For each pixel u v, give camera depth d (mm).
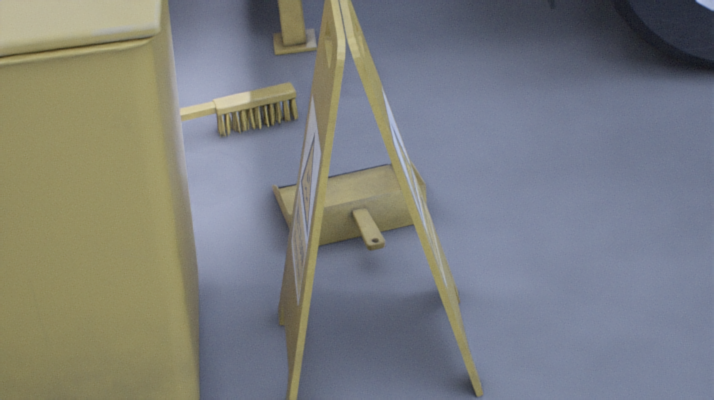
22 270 1977
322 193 1995
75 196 1917
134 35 1784
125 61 1809
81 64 1805
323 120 1994
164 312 2042
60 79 1814
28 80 1810
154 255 1984
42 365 2078
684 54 2877
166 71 2052
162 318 2048
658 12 2818
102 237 1959
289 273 2270
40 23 1809
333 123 1946
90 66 1808
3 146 1861
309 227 2060
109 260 1982
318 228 2021
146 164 1900
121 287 2010
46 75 1809
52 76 1810
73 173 1896
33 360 2071
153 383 2116
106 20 1798
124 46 1783
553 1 2778
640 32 2856
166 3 2168
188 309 2105
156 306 2035
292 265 2237
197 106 2859
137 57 1810
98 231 1952
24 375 2085
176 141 2153
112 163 1893
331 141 1959
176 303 2043
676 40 2853
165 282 2014
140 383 2114
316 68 2113
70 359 2076
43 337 2048
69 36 1778
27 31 1793
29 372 2083
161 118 1892
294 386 2146
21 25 1810
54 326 2039
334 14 1971
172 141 2063
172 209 1970
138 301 2027
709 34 2854
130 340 2066
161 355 2087
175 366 2102
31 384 2097
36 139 1860
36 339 2049
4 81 1807
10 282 1987
